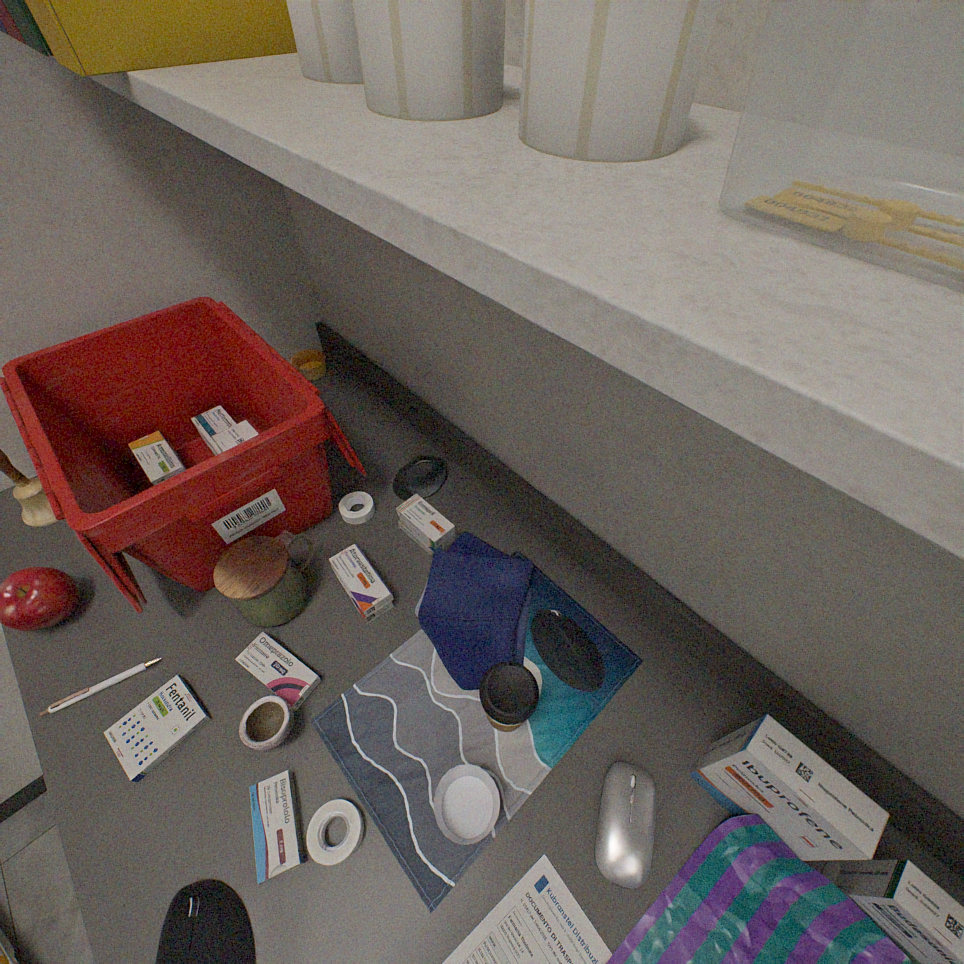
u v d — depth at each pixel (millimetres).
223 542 641
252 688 599
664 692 601
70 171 643
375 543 743
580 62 204
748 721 580
